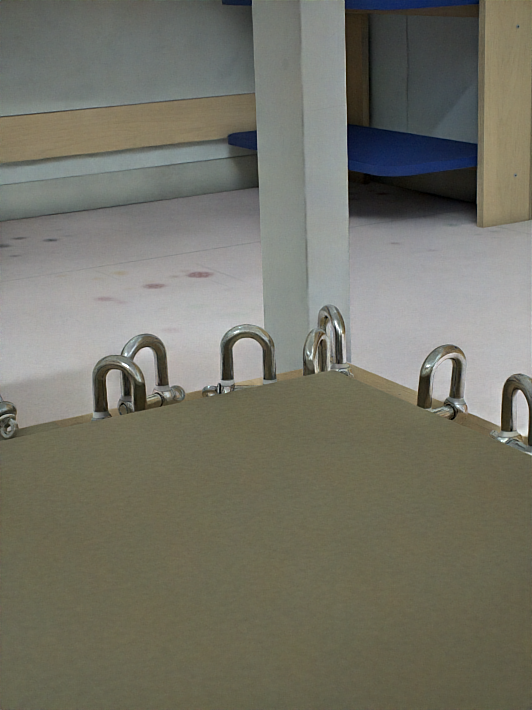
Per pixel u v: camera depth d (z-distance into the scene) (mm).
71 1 2752
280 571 634
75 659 562
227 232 2593
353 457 772
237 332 958
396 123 2972
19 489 744
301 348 1072
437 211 2718
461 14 2631
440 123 2839
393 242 2452
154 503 718
